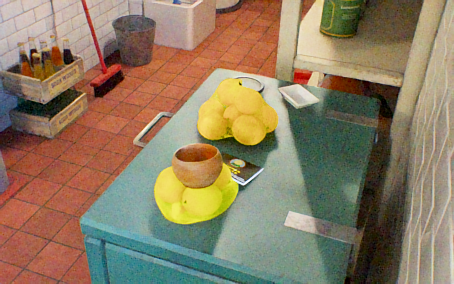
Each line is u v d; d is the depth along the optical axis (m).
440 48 1.054
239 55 3.519
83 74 2.650
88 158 2.417
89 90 2.998
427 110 1.027
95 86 2.854
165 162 1.003
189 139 1.077
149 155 1.021
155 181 0.951
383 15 1.707
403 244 0.912
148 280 0.878
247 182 0.959
